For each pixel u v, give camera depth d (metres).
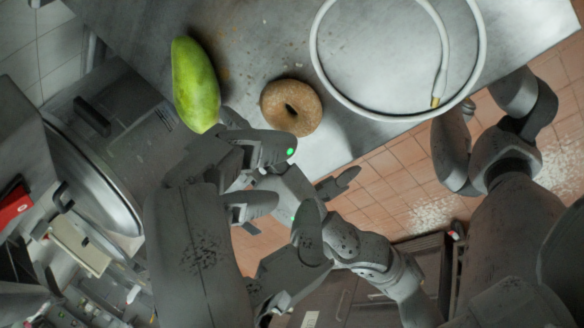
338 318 1.709
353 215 1.919
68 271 2.768
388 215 1.785
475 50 0.237
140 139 0.490
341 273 2.081
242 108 0.413
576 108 0.845
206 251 0.106
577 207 0.088
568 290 0.075
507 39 0.214
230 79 0.383
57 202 0.454
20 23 0.358
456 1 0.214
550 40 0.191
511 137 0.405
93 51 0.640
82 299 2.875
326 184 0.352
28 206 0.111
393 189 1.615
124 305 3.329
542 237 0.244
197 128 0.391
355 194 1.766
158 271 0.098
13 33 0.357
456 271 1.343
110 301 3.232
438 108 0.294
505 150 0.406
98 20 0.387
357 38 0.281
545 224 0.252
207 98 0.363
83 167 0.413
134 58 0.421
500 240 0.307
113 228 0.549
